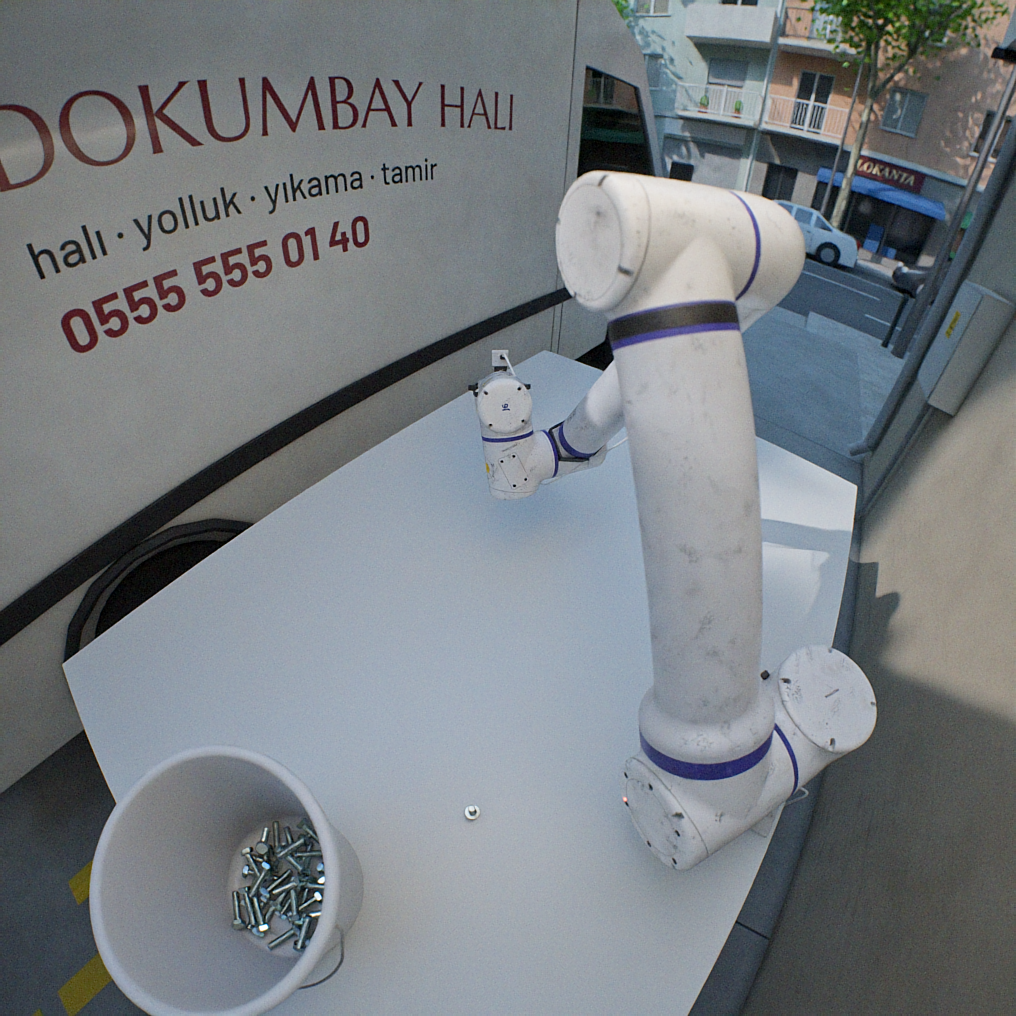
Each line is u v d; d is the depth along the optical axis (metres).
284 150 0.877
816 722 0.452
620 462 1.285
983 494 1.098
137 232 0.713
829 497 1.211
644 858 0.573
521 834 0.607
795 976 0.747
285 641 0.839
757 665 0.393
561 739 0.726
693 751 0.391
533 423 1.414
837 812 1.094
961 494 1.250
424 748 0.707
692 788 0.400
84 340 0.724
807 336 4.715
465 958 0.468
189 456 1.076
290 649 0.827
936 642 1.064
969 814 0.605
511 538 1.064
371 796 0.639
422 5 0.886
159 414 0.954
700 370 0.323
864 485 2.566
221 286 0.942
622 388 0.381
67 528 0.839
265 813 0.564
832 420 3.221
